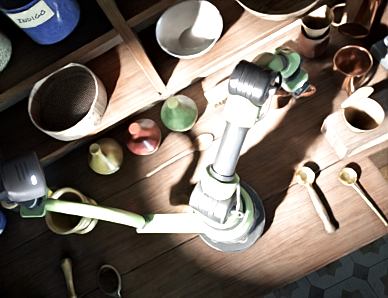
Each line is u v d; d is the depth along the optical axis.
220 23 0.765
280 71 0.697
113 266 1.031
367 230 0.893
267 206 0.978
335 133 0.905
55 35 0.582
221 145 0.686
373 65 1.043
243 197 0.841
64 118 0.840
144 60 0.686
